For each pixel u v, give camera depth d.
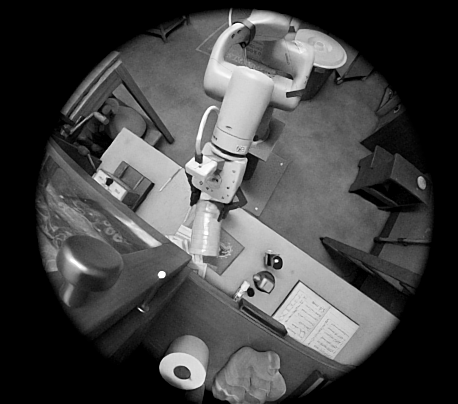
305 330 0.555
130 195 0.529
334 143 1.502
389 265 0.663
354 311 0.572
